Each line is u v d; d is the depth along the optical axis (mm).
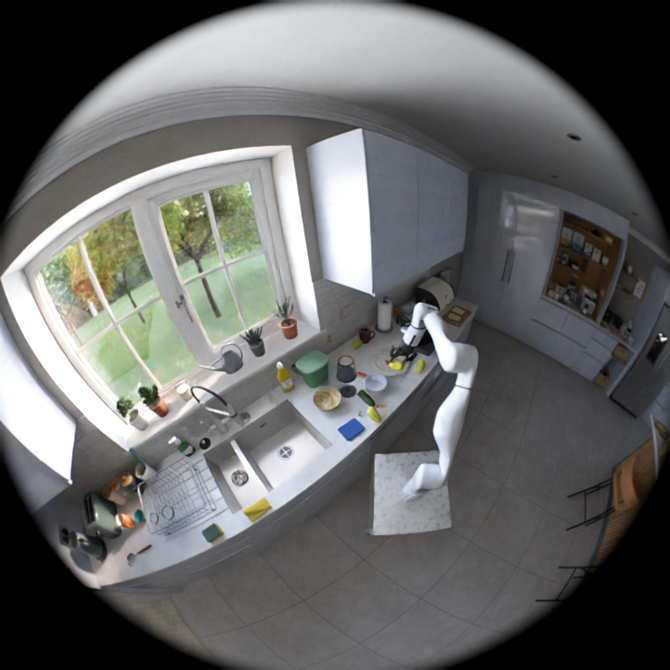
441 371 1671
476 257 2550
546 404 1633
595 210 751
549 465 1095
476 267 2632
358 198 709
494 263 2367
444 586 621
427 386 1500
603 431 958
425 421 1885
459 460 1489
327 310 1289
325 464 864
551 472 1029
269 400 1183
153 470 735
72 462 365
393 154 640
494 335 2755
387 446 1525
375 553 988
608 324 1248
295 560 970
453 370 543
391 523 647
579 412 1344
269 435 1218
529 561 470
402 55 171
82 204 237
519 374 2085
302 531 1180
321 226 950
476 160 1352
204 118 367
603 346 1273
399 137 970
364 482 1498
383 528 634
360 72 300
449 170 967
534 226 1610
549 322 1998
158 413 819
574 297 1789
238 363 1097
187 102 254
